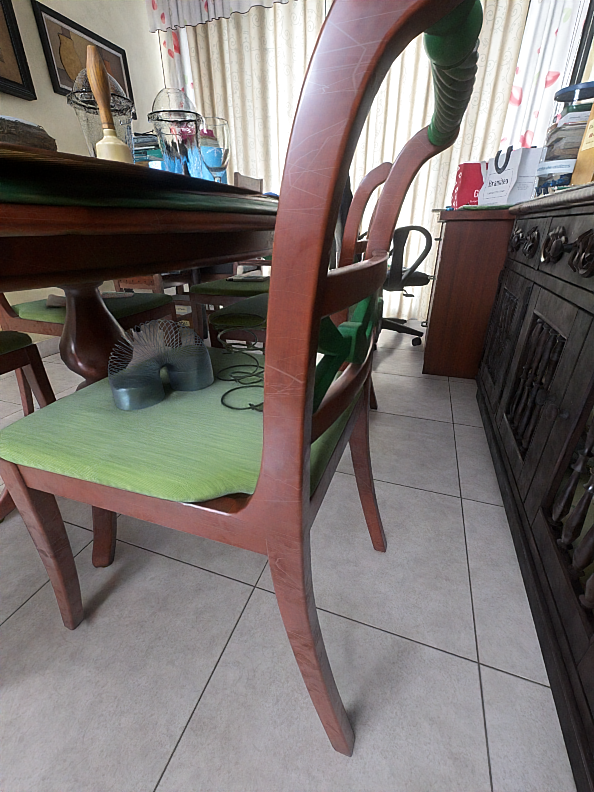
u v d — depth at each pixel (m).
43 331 1.182
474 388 1.657
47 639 0.658
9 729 0.540
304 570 0.367
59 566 0.563
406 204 2.543
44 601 0.726
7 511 0.914
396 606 0.709
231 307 1.158
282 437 0.296
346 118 0.187
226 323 1.079
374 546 0.828
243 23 2.417
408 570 0.783
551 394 0.702
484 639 0.650
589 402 0.589
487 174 1.811
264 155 2.660
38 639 0.658
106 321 0.873
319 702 0.469
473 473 1.087
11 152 0.256
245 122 2.644
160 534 0.882
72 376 1.843
